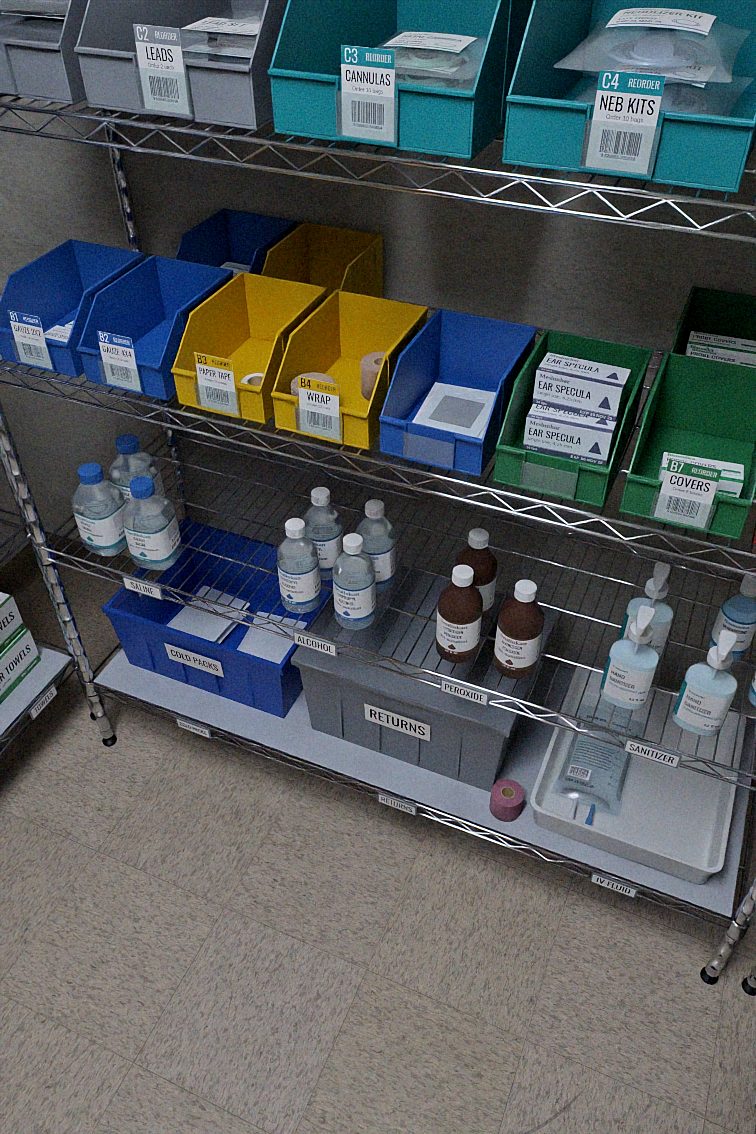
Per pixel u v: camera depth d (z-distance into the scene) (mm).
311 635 1452
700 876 1501
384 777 1694
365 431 1160
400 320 1274
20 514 1667
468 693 1378
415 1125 1458
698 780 1681
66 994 1617
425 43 972
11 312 1289
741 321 1288
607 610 1789
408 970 1644
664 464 1084
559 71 988
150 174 1581
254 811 1894
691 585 1665
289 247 1443
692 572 1646
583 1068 1519
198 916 1723
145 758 1997
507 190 1343
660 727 1773
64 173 1655
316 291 1302
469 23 1112
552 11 898
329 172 1441
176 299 1416
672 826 1609
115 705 2110
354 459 1809
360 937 1690
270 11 930
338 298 1292
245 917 1721
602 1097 1487
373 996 1610
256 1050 1544
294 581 1434
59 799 1920
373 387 1240
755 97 1029
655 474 1127
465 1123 1460
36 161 1664
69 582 2428
